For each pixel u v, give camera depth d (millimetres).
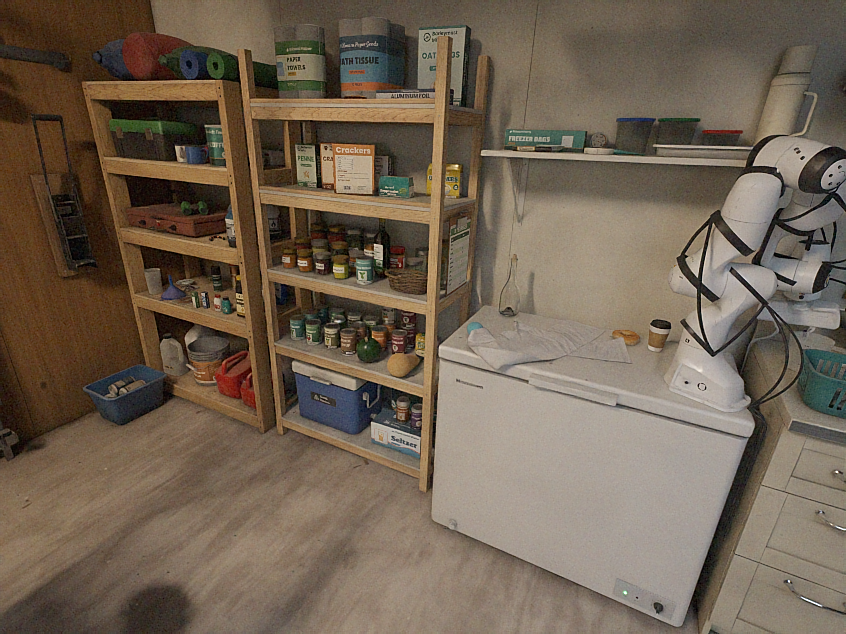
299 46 1758
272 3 2121
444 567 1727
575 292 1899
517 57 1719
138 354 2769
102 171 2397
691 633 1536
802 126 1421
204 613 1541
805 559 1279
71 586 1623
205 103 2426
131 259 2536
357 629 1505
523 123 1783
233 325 2273
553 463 1535
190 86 1897
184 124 2227
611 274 1811
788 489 1234
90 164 2342
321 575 1680
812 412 1177
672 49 1503
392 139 2060
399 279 1818
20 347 2231
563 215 1823
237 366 2585
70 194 2260
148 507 1958
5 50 1973
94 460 2223
